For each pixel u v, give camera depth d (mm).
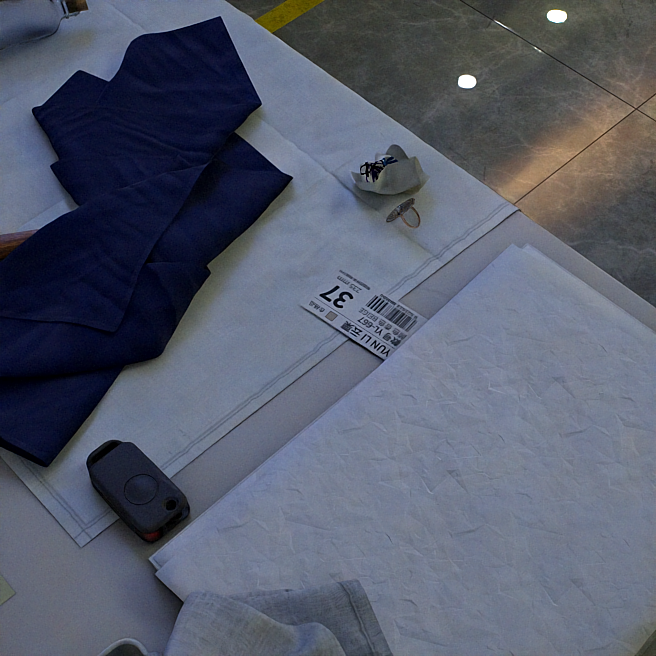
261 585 668
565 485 699
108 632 671
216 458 736
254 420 752
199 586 669
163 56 959
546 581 663
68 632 671
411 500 697
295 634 638
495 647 641
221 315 803
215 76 947
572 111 1955
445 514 690
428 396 740
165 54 961
